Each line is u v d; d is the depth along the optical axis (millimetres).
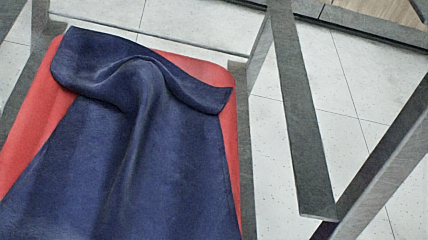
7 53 1069
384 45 1592
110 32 1230
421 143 328
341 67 1408
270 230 904
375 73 1438
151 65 716
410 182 1113
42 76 693
